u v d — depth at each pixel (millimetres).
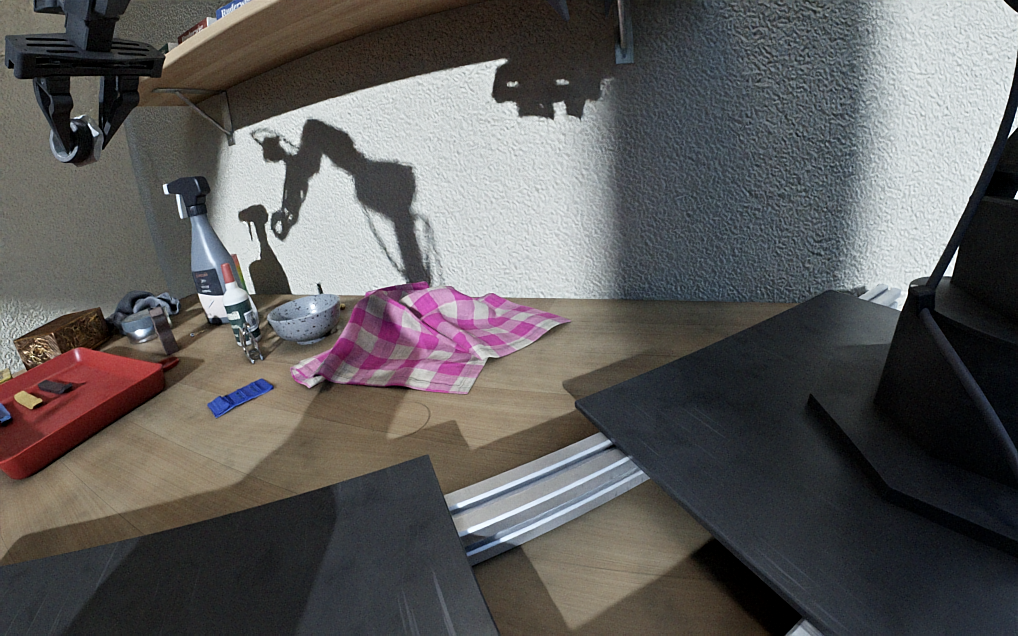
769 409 224
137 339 503
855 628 98
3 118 434
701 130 445
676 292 533
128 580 121
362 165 581
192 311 651
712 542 180
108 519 188
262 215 676
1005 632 74
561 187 519
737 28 386
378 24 464
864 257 442
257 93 577
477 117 509
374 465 256
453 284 621
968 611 87
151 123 672
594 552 185
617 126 470
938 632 85
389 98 527
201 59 420
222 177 669
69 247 612
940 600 95
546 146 502
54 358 397
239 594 127
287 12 365
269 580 135
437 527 167
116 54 239
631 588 163
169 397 347
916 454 155
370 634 117
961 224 142
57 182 570
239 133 618
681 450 202
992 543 104
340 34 472
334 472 249
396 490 189
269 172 633
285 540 156
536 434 281
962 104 332
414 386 350
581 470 204
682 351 378
